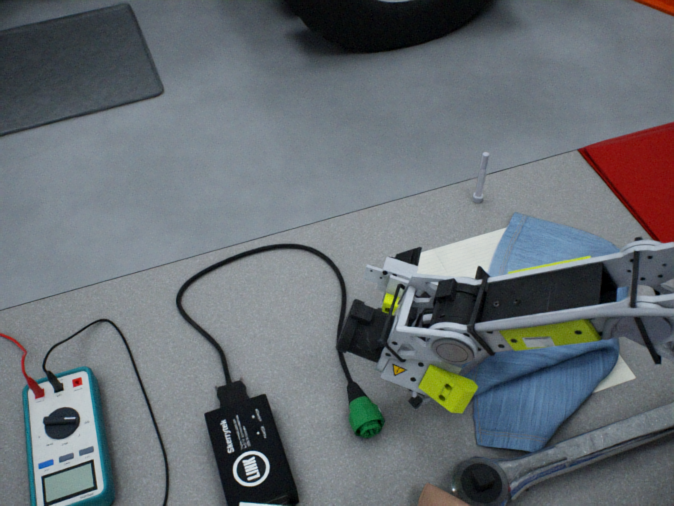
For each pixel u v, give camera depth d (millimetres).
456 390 751
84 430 880
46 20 2847
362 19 2512
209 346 990
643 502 835
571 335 633
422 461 874
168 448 895
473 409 915
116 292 1055
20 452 898
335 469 871
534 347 664
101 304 1042
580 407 915
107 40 2774
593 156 1198
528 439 869
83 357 985
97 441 866
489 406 914
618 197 1147
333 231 1120
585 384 916
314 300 1035
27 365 979
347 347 779
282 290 1049
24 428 919
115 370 970
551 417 883
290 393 939
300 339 993
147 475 873
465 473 829
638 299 582
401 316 741
